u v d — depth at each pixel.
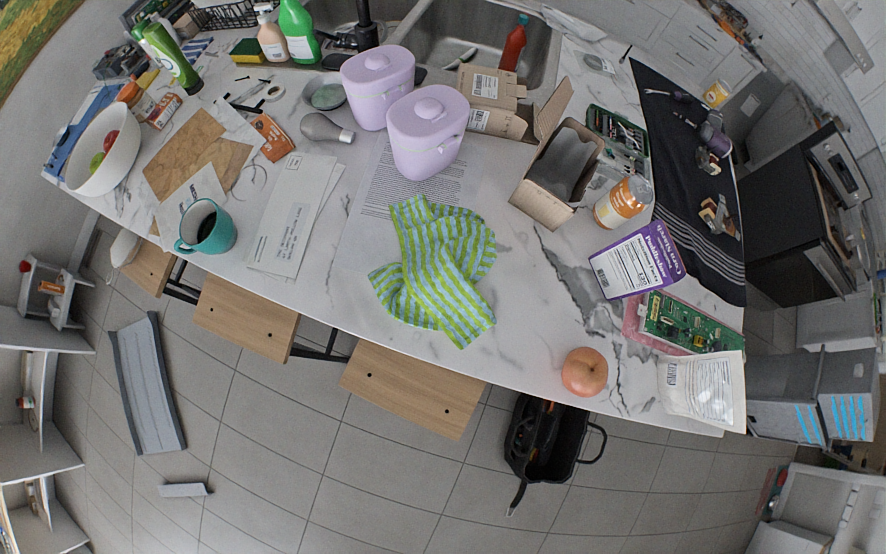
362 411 1.288
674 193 0.535
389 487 1.212
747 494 1.116
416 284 0.441
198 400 1.257
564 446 1.150
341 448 1.247
